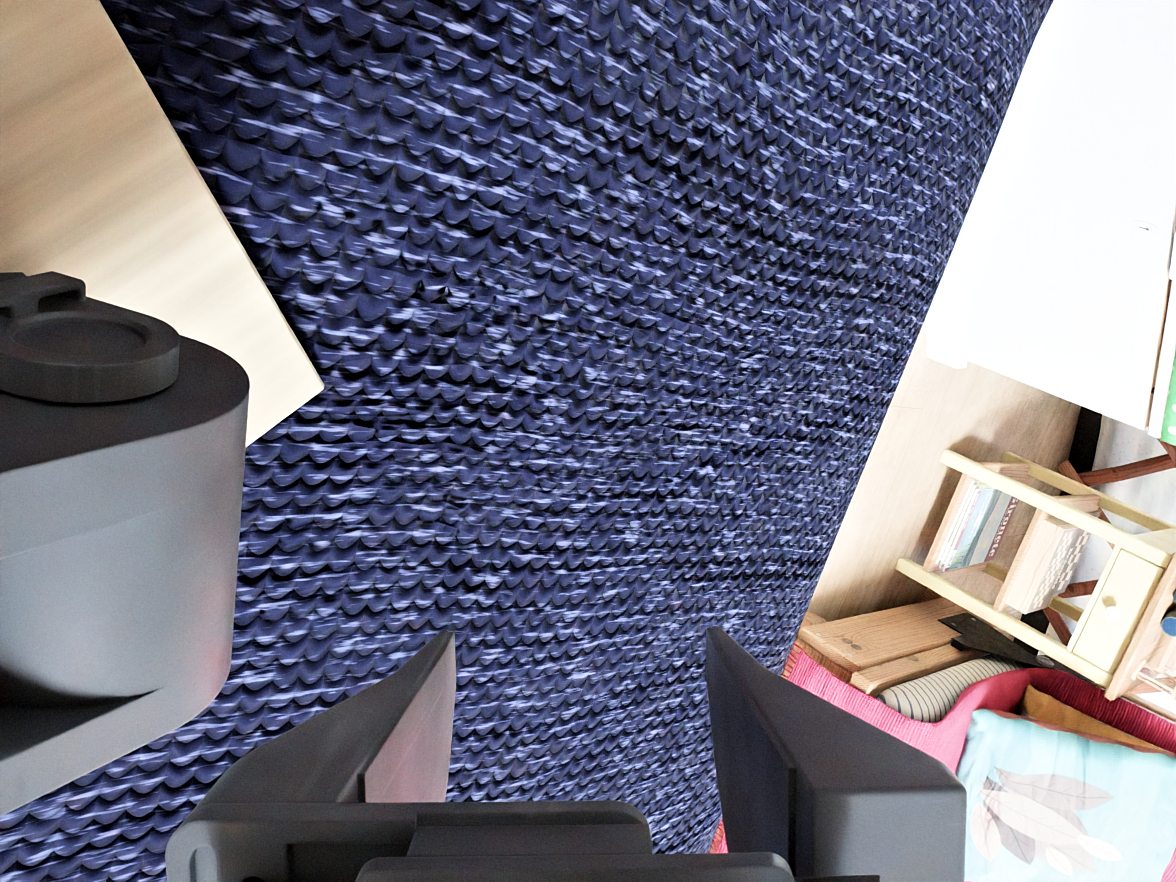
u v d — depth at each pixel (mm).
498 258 405
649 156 438
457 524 448
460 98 365
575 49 390
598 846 120
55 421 169
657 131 435
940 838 130
